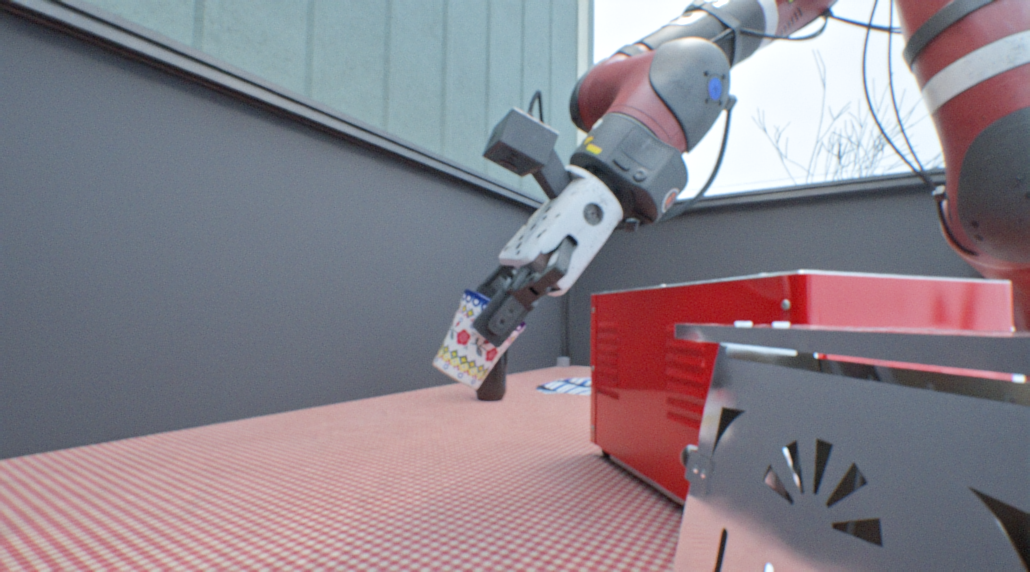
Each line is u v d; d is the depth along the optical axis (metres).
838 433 0.146
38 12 0.606
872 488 0.130
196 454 0.636
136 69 0.722
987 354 0.090
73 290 0.658
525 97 1.909
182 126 0.772
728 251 1.588
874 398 0.136
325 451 0.658
